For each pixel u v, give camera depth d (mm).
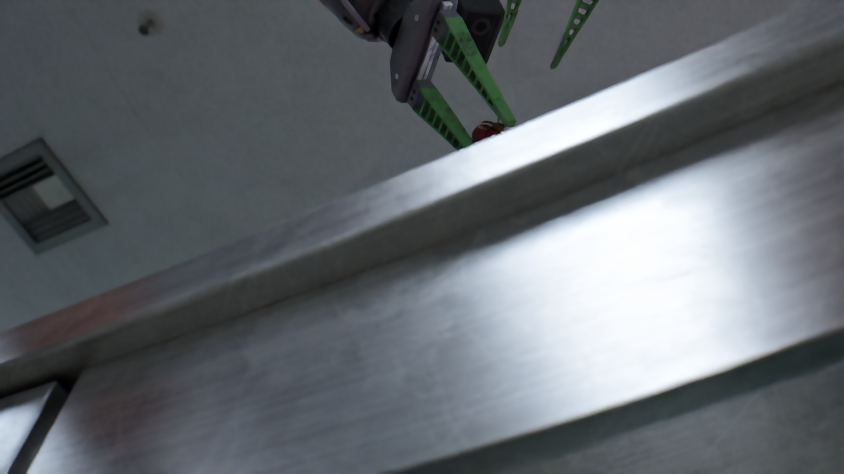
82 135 2529
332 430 357
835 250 321
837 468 509
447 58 980
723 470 509
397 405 354
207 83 2449
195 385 426
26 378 494
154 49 2409
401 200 448
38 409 467
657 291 346
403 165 2544
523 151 435
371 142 2516
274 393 395
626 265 367
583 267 378
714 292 332
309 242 453
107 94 2470
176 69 2433
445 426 333
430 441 329
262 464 356
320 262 448
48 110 2497
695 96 409
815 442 499
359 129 2499
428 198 438
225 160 2551
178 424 404
